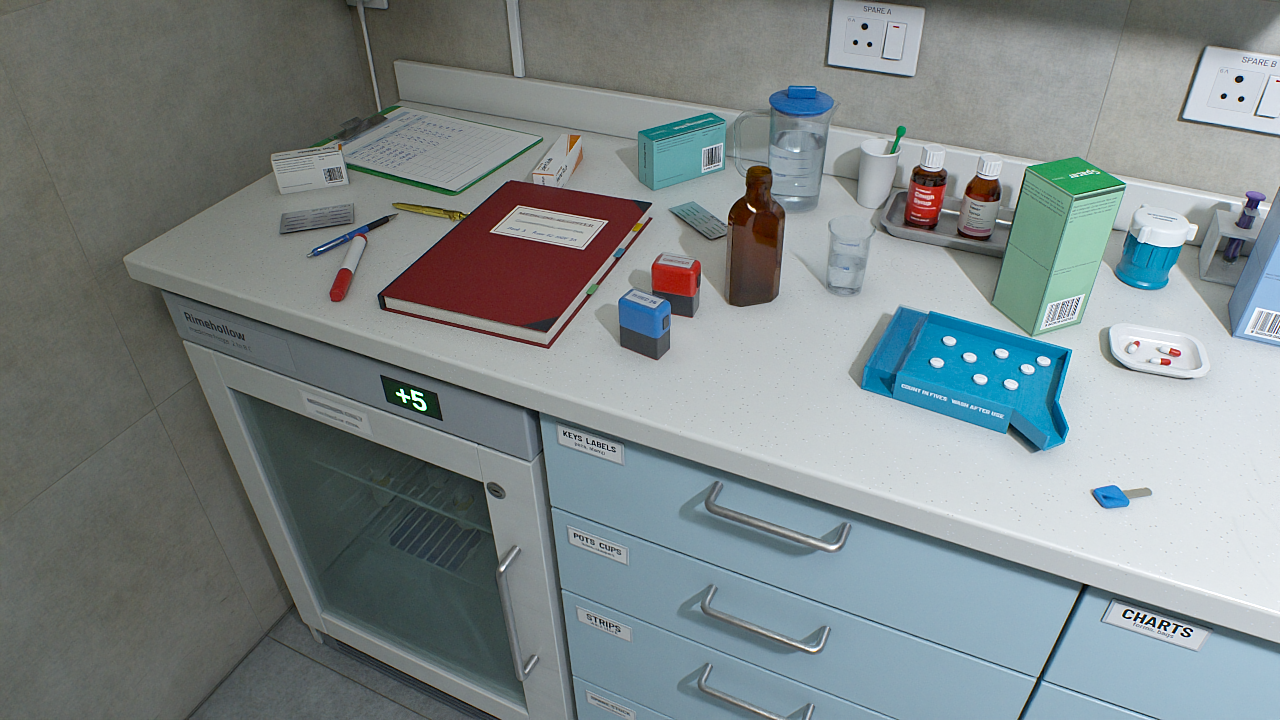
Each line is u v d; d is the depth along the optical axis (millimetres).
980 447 782
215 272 1062
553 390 863
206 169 1297
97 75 1102
